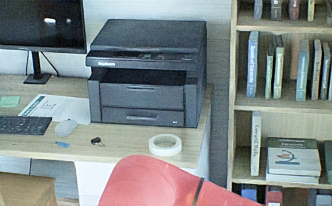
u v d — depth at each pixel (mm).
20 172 3152
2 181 2598
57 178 3124
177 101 2293
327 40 2522
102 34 2422
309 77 2606
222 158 2895
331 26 2237
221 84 2731
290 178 2532
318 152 2729
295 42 2551
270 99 2463
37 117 2443
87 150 2237
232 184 2652
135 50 2304
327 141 2690
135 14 2663
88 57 2283
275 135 2754
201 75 2398
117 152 2216
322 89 2418
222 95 2753
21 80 2802
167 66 2237
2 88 2736
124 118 2367
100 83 2328
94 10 2690
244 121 2752
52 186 2596
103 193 808
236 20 2285
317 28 2235
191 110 2302
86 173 2265
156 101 2309
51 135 2346
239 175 2597
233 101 2408
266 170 2583
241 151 2764
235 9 2246
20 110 2540
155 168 823
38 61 2757
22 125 2390
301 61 2374
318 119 2682
